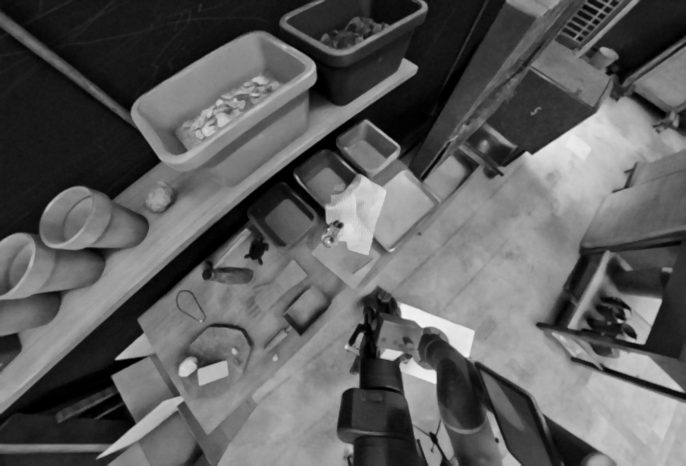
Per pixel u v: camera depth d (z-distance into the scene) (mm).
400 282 1506
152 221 366
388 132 1283
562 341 1325
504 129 1372
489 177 1764
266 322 698
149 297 716
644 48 1943
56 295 318
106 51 236
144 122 263
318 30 395
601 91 973
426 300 1465
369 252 765
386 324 255
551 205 1683
